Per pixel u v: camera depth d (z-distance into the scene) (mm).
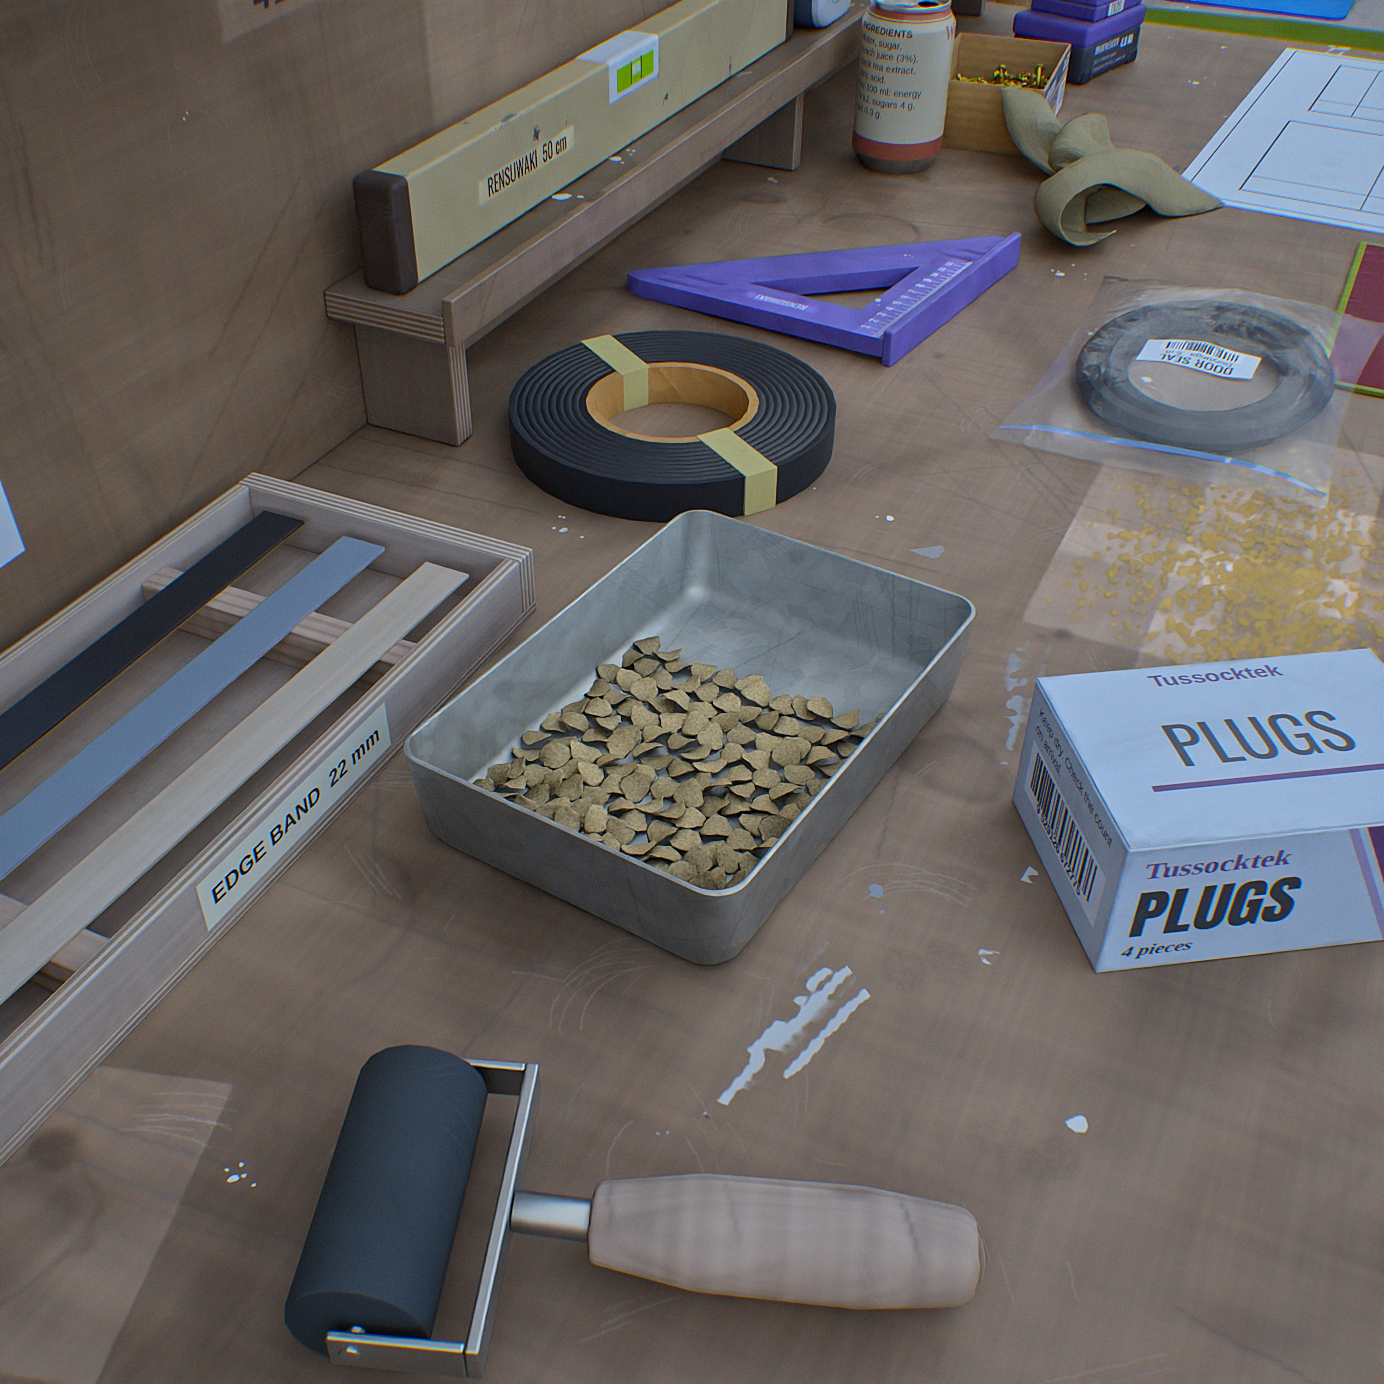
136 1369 407
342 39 705
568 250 803
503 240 796
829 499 758
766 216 1049
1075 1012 504
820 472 774
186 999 505
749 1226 407
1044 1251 436
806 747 599
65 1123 467
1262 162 1138
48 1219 441
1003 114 1132
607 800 573
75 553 643
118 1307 420
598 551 719
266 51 662
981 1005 506
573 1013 502
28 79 554
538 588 695
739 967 518
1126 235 1028
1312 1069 487
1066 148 1039
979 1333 416
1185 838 483
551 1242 437
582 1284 427
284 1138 463
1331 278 975
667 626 667
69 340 607
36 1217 442
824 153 1149
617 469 736
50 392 605
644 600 654
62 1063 467
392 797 584
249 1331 415
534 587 671
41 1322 417
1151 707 535
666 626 666
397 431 808
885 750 572
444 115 796
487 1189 450
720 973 516
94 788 545
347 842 564
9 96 548
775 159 1116
